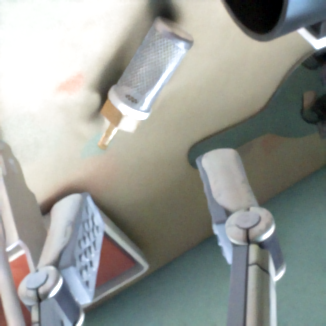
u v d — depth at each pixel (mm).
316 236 425
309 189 450
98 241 151
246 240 109
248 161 385
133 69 249
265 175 412
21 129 266
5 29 219
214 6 259
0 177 211
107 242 360
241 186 128
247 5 227
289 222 441
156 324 442
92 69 256
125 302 465
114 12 237
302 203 445
